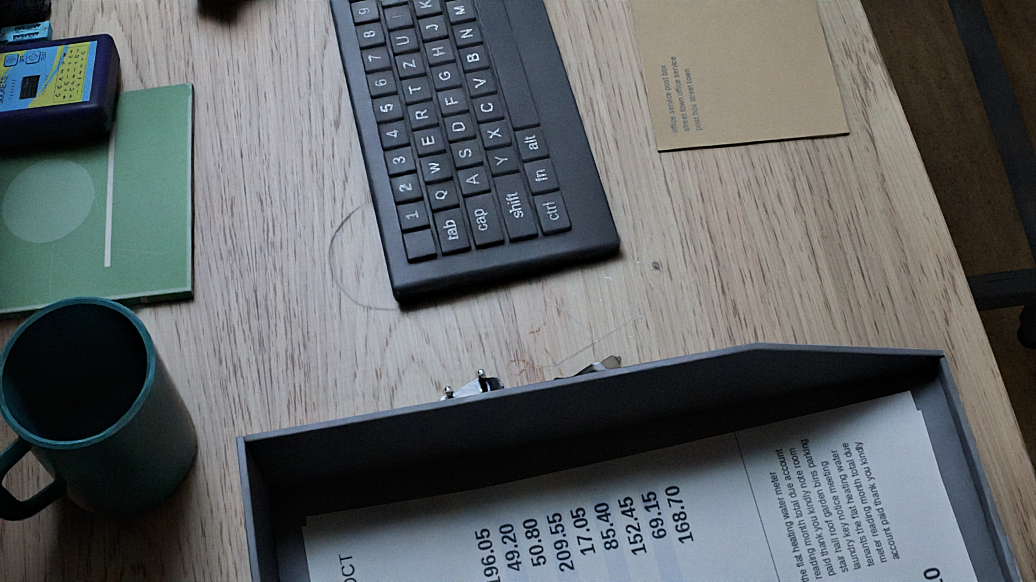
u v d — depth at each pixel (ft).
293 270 2.781
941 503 2.262
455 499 2.308
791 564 2.229
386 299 2.741
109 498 2.465
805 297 2.701
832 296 2.700
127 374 2.625
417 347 2.690
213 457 2.604
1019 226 5.552
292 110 2.960
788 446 2.323
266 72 3.010
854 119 2.886
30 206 2.850
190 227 2.807
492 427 2.272
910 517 2.254
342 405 2.642
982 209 5.596
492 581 2.241
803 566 2.226
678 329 2.683
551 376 2.650
